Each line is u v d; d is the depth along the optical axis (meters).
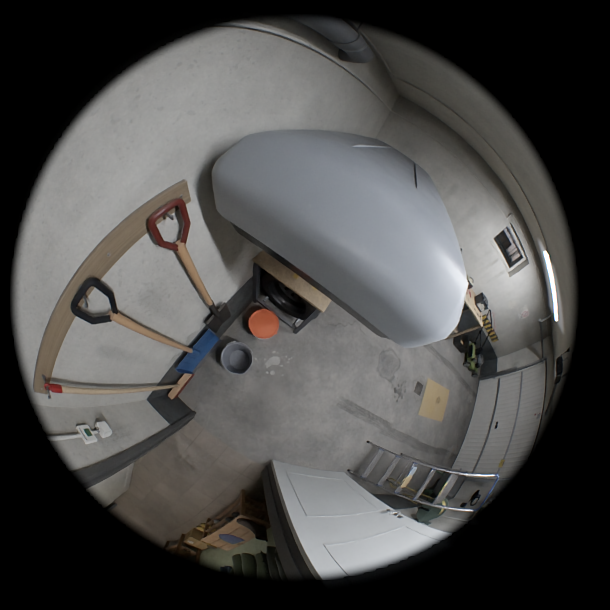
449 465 1.277
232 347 1.509
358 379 1.787
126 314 0.428
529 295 0.902
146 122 0.128
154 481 0.682
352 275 0.321
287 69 0.204
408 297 0.276
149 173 0.245
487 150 0.386
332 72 0.274
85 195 0.117
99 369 0.342
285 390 1.590
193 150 0.301
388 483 1.190
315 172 0.254
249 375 1.575
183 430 1.159
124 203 0.235
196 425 1.226
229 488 0.962
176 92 0.112
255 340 1.731
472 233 1.413
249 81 0.200
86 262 0.194
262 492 1.015
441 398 1.876
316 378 1.704
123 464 0.209
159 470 0.807
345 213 0.264
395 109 0.929
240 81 0.186
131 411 0.560
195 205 0.465
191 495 0.764
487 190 0.864
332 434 1.470
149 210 0.307
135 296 0.439
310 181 0.262
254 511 0.709
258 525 0.510
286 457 1.278
